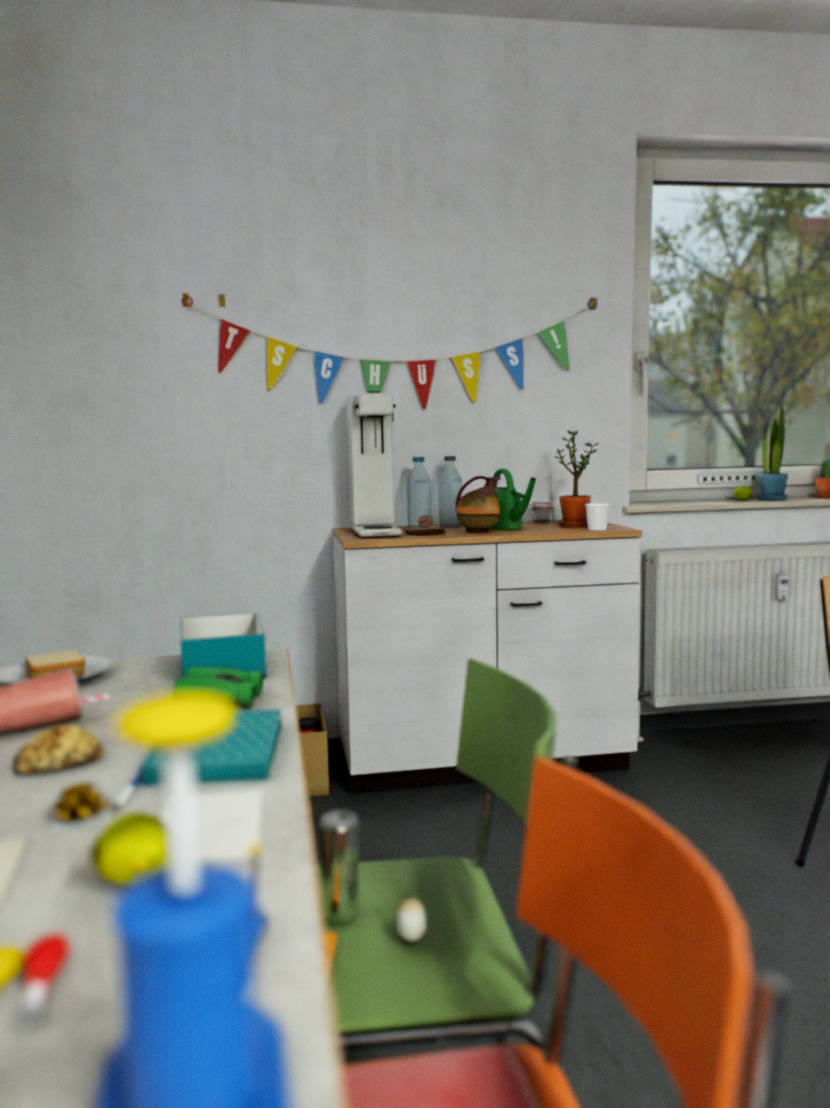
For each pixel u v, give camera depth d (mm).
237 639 1547
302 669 3137
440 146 2979
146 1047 507
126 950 507
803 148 3324
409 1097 907
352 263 2979
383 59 2911
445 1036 1088
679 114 3110
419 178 2981
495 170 3022
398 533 2756
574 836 961
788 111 3178
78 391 2880
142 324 2887
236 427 2983
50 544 2928
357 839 1283
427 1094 912
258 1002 667
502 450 3159
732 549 3216
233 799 1040
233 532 3029
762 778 2920
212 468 2987
